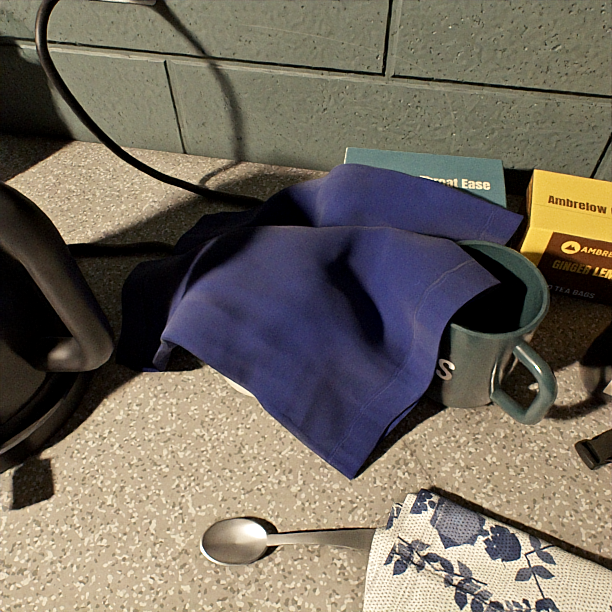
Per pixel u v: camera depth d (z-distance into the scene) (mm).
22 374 371
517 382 428
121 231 532
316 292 356
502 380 386
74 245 510
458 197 434
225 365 338
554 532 361
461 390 389
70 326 327
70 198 561
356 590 341
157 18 493
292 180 574
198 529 364
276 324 342
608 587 323
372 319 376
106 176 581
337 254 384
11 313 354
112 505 375
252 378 349
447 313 341
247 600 339
